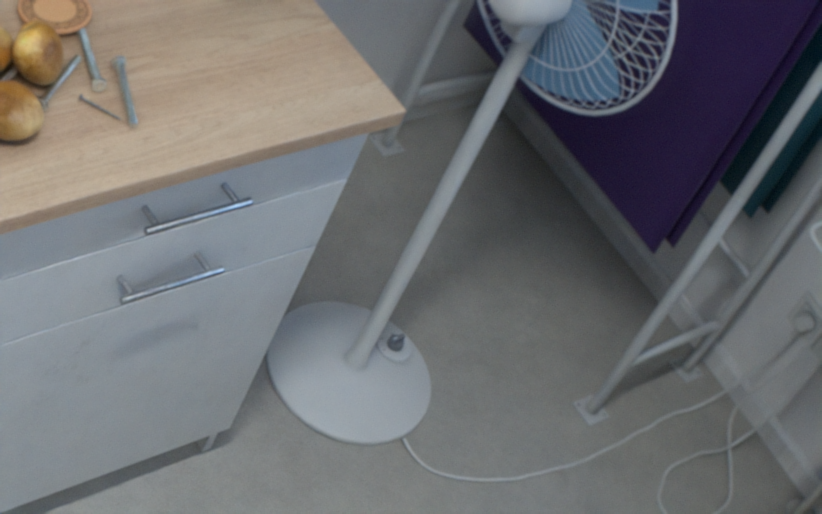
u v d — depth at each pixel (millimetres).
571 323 3458
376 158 3597
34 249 2202
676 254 3486
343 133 2298
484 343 3367
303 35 2375
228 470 3052
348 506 3067
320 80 2328
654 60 2845
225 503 3011
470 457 3195
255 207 2406
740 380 3336
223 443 3083
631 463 3282
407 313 3363
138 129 2191
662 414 3376
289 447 3111
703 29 2720
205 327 2628
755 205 3118
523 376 3342
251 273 2562
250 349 2773
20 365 2429
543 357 3384
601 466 3259
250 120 2248
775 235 3223
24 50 2133
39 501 2928
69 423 2655
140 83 2242
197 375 2751
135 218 2266
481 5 2639
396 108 2332
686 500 3262
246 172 2315
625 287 3559
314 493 3066
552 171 3714
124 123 2192
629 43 2884
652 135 2912
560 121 3106
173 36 2311
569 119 3083
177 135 2201
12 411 2528
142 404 2733
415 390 3228
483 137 2697
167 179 2168
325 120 2283
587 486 3222
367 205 3509
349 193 3517
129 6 2327
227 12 2366
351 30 3308
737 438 3391
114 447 2809
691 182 2867
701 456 3338
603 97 2465
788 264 3216
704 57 2741
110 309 2435
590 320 3476
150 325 2532
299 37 2371
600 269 3571
